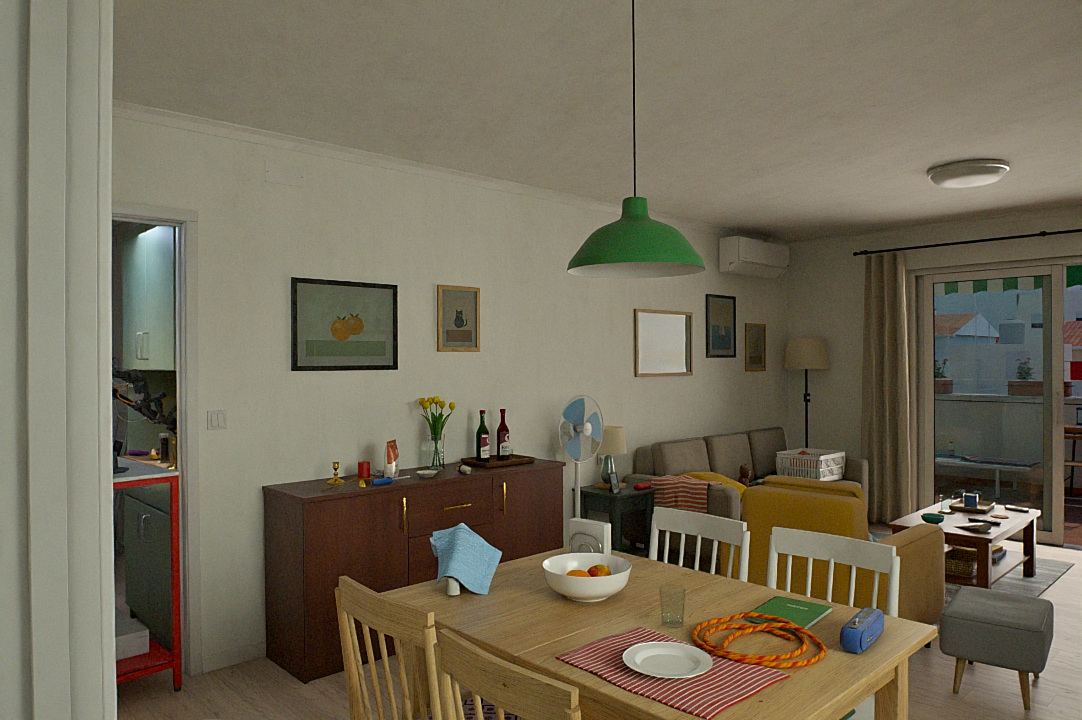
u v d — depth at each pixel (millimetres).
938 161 4082
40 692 627
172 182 3250
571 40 2525
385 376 3989
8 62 623
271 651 3460
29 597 629
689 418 5879
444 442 4253
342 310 3805
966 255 5827
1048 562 4985
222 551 3393
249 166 3486
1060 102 3119
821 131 3546
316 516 3232
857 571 3090
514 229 4625
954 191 4819
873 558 2104
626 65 2744
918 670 3300
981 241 5652
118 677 2953
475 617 1895
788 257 6561
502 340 4554
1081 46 2549
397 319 4021
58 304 639
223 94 3004
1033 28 2414
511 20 2372
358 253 3881
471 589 2073
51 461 635
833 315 6630
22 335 630
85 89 663
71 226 656
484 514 3875
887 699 1777
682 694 1443
